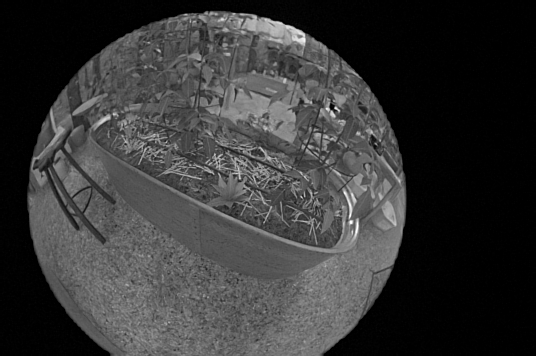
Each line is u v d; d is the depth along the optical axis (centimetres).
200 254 99.3
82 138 159.8
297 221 57.1
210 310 77.9
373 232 114.8
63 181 124.1
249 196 62.3
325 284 86.9
